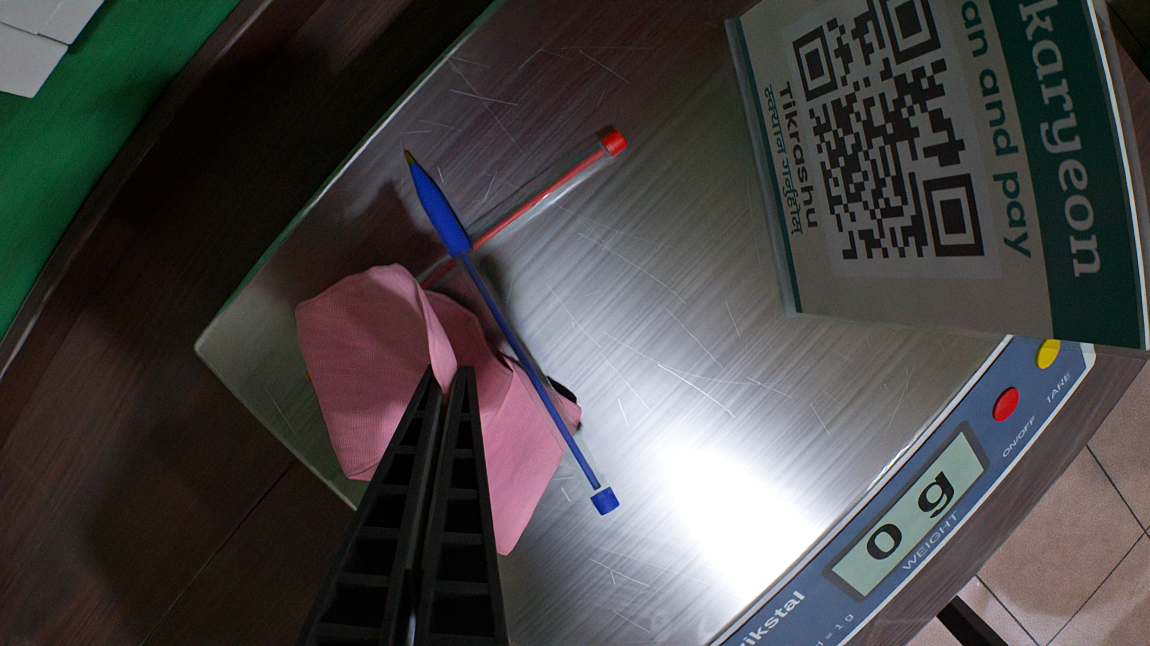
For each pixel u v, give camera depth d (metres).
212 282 0.382
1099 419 0.386
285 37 0.361
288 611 0.401
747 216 0.268
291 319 0.273
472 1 0.367
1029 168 0.139
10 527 0.399
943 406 0.275
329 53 0.370
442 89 0.264
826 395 0.274
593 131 0.265
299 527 0.395
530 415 0.268
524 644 0.285
